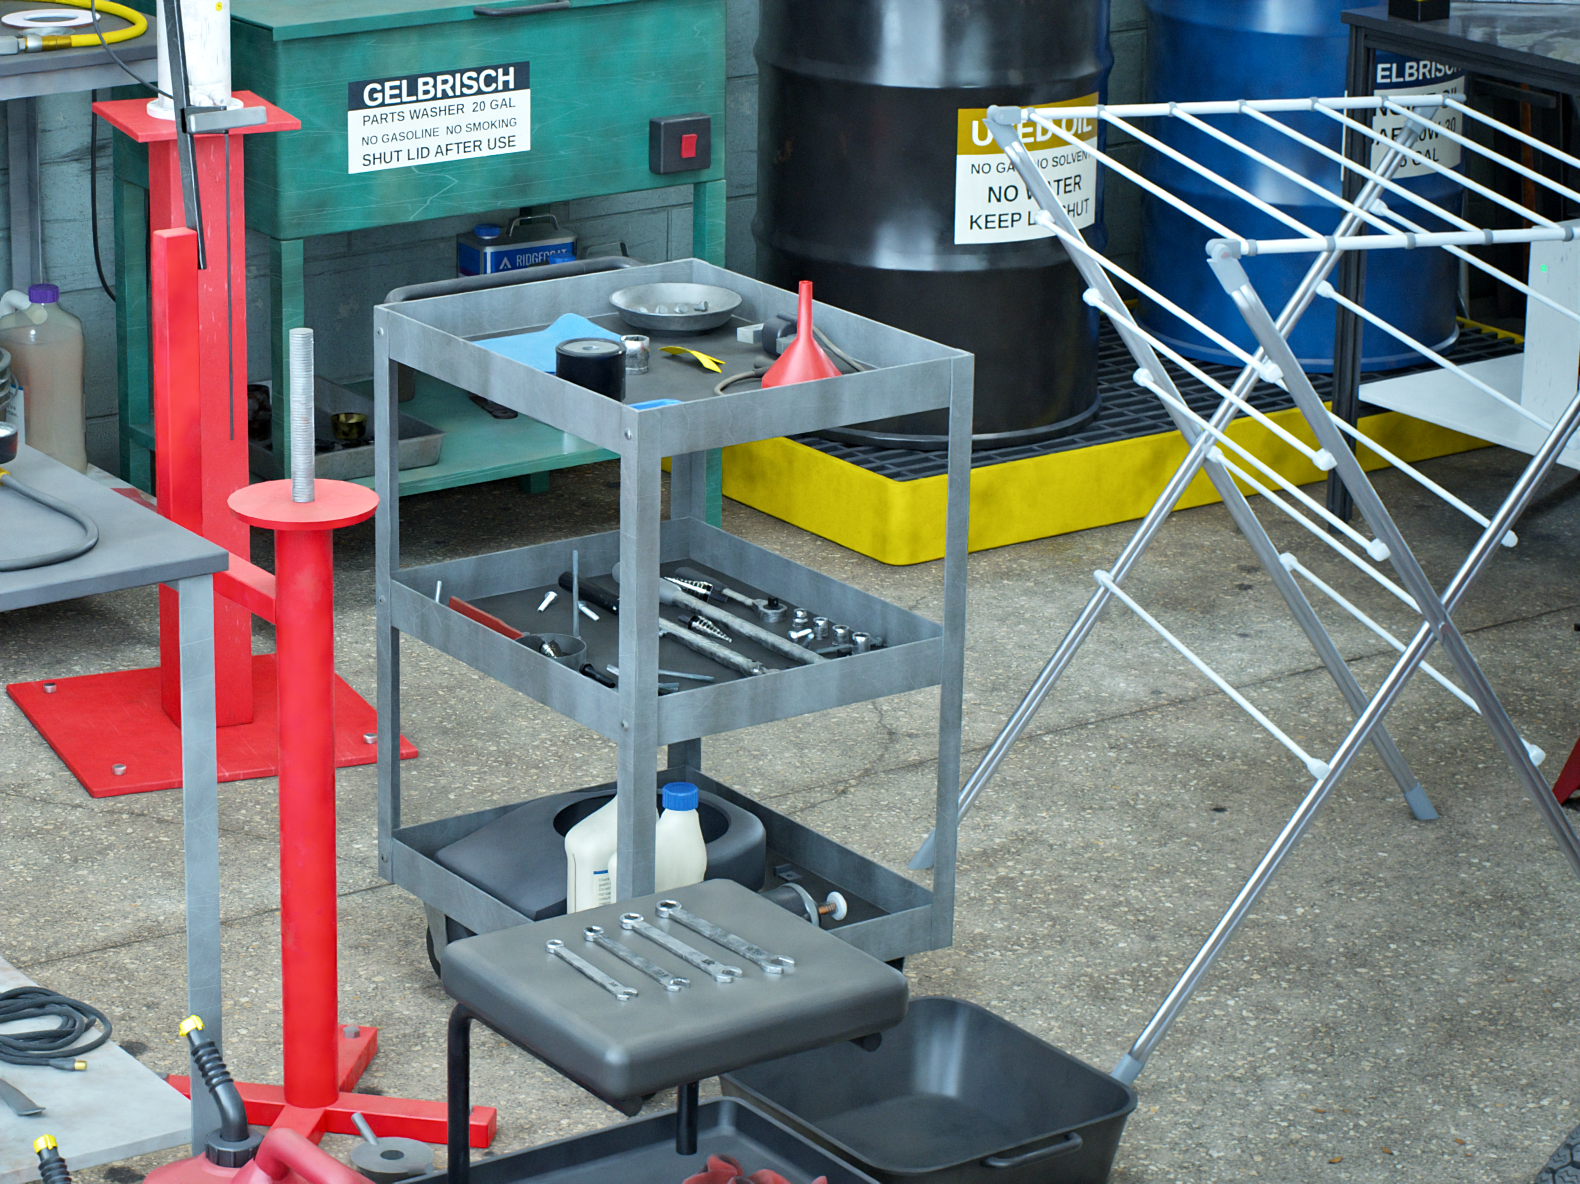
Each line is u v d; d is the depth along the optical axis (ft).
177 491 15.029
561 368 14.708
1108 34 21.604
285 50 19.166
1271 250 14.205
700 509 16.410
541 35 19.835
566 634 15.628
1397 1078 15.108
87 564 12.758
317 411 21.233
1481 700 14.772
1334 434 14.380
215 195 18.158
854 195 21.344
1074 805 17.864
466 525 21.878
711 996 12.695
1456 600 14.701
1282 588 17.192
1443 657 19.634
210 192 18.147
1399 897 16.783
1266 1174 14.379
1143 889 16.934
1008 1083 14.766
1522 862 17.112
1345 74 22.480
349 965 16.326
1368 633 19.994
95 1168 14.608
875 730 18.807
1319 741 18.564
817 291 21.626
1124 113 16.437
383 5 19.549
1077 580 20.857
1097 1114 14.357
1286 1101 14.950
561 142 20.039
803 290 14.829
